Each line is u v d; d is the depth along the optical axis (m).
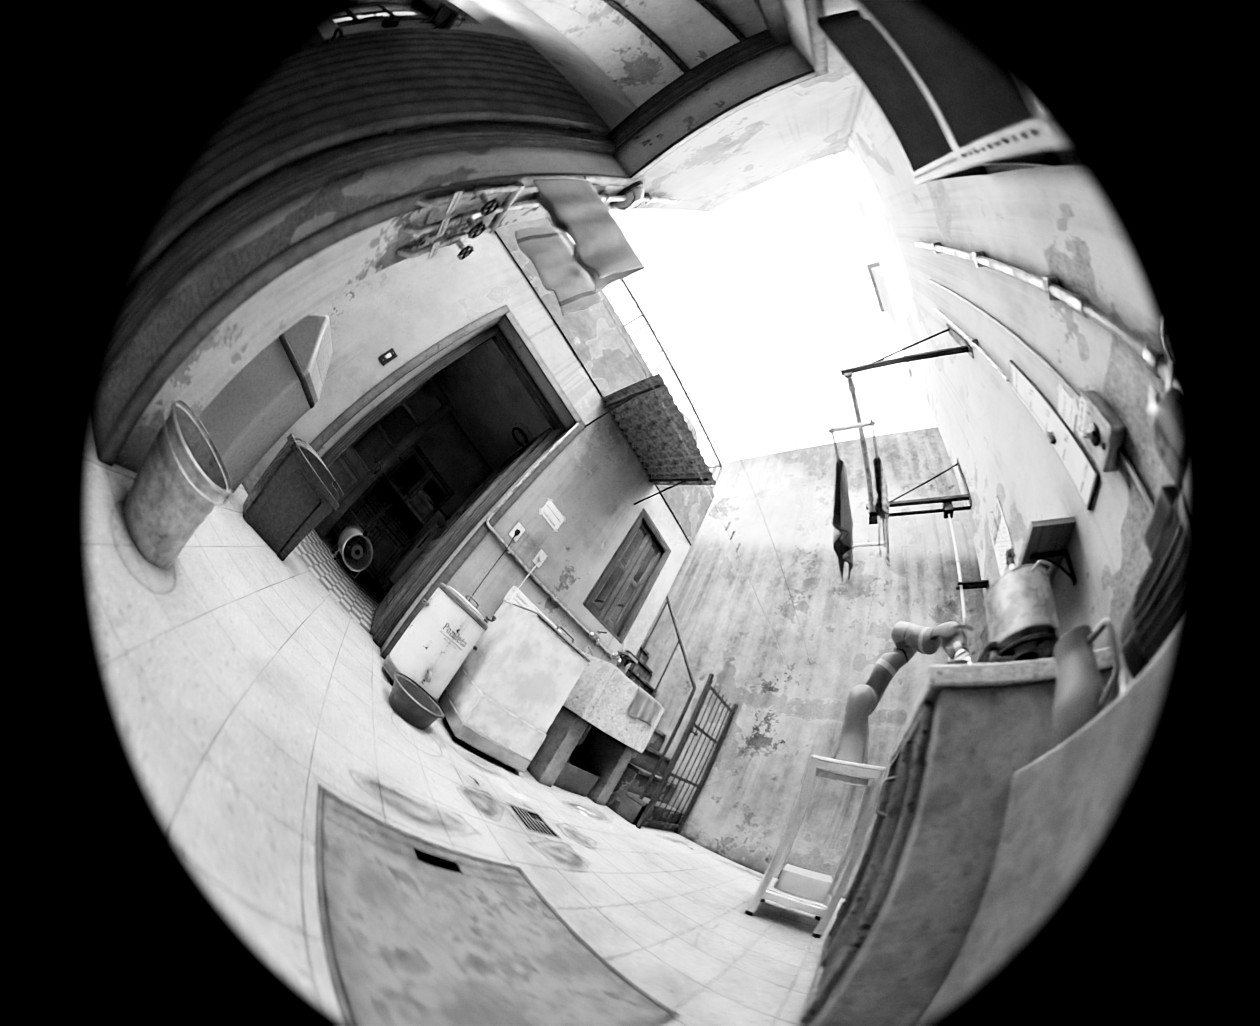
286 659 0.489
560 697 1.666
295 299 0.384
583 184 0.861
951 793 0.254
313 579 1.222
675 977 0.258
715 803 2.041
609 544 2.794
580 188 0.855
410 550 3.998
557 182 0.771
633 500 3.046
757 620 3.235
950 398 1.514
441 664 1.335
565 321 2.542
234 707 0.184
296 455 0.877
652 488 3.257
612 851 1.024
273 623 0.532
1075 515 0.275
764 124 0.849
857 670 2.185
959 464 1.555
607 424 2.865
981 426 1.014
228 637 0.273
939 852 0.187
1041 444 0.443
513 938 0.256
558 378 2.494
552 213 0.797
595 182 0.983
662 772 2.460
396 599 1.703
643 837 1.472
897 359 1.255
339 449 1.397
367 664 1.102
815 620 2.805
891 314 3.800
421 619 1.375
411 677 1.213
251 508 0.704
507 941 0.240
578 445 2.616
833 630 2.604
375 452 4.014
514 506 2.171
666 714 2.994
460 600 1.466
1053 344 0.249
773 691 2.553
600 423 2.805
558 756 1.644
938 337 1.412
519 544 2.181
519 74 0.486
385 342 1.473
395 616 1.616
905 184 0.755
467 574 1.884
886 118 0.257
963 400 1.235
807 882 0.708
